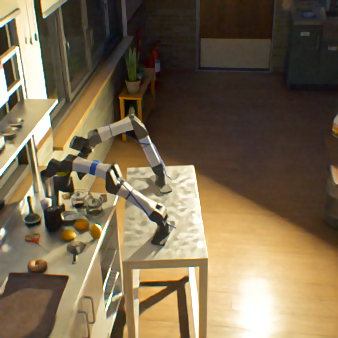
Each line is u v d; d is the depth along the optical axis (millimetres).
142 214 2899
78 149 2894
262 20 6949
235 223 4275
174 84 6912
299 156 5189
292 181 4800
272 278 3712
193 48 7195
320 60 6365
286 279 3700
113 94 5474
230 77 7074
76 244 2698
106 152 5301
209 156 5236
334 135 3937
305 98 6403
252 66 7257
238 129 5733
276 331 3303
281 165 5049
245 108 6200
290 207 4448
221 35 7115
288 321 3370
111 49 5490
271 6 6850
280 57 7092
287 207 4449
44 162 3601
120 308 3502
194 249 2630
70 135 3889
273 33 6950
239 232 4172
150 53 6661
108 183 2644
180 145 5453
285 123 5829
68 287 2436
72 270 2536
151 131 5747
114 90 5516
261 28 7000
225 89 6718
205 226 4251
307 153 5236
